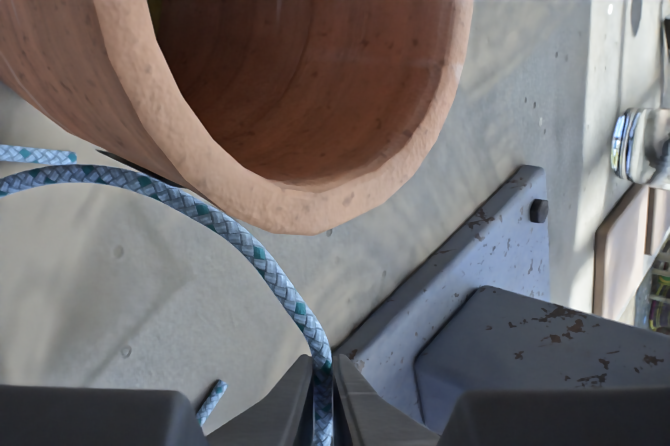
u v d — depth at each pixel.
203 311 0.219
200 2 0.148
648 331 0.279
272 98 0.132
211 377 0.228
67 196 0.173
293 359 0.259
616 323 0.287
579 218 0.482
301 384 0.111
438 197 0.320
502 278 0.358
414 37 0.118
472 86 0.324
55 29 0.077
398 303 0.294
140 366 0.203
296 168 0.109
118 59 0.066
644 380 0.255
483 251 0.334
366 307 0.292
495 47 0.333
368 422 0.089
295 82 0.132
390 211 0.291
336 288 0.271
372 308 0.295
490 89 0.339
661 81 0.592
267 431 0.084
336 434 0.121
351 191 0.102
